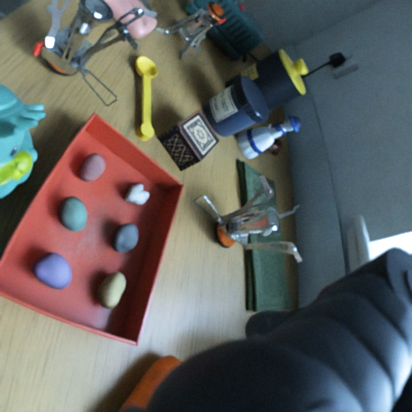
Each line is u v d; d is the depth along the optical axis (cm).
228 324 29.4
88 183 20.8
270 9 81.3
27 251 15.5
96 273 19.1
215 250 31.5
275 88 42.0
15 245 14.9
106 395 16.3
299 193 57.5
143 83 28.4
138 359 19.5
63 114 20.7
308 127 64.5
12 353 12.7
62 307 16.2
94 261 19.3
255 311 32.7
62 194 18.7
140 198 23.0
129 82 28.2
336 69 66.3
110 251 20.6
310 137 62.5
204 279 28.6
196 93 38.8
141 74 29.1
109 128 21.0
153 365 19.3
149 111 27.9
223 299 30.0
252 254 35.4
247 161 45.0
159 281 23.9
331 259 45.0
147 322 21.5
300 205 55.8
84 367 16.0
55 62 19.2
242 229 30.0
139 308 19.2
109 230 21.1
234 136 44.1
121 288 18.6
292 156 64.1
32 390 12.6
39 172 17.9
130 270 21.6
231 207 36.9
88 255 19.0
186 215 29.4
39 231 16.6
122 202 23.0
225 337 28.3
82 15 16.1
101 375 16.7
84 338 16.8
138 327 17.9
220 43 50.1
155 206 25.9
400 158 45.4
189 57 40.8
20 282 14.5
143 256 23.0
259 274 35.6
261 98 38.2
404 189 42.5
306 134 63.9
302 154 62.0
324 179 54.2
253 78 43.1
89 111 22.9
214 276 30.0
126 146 22.6
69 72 20.3
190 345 24.2
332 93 67.5
